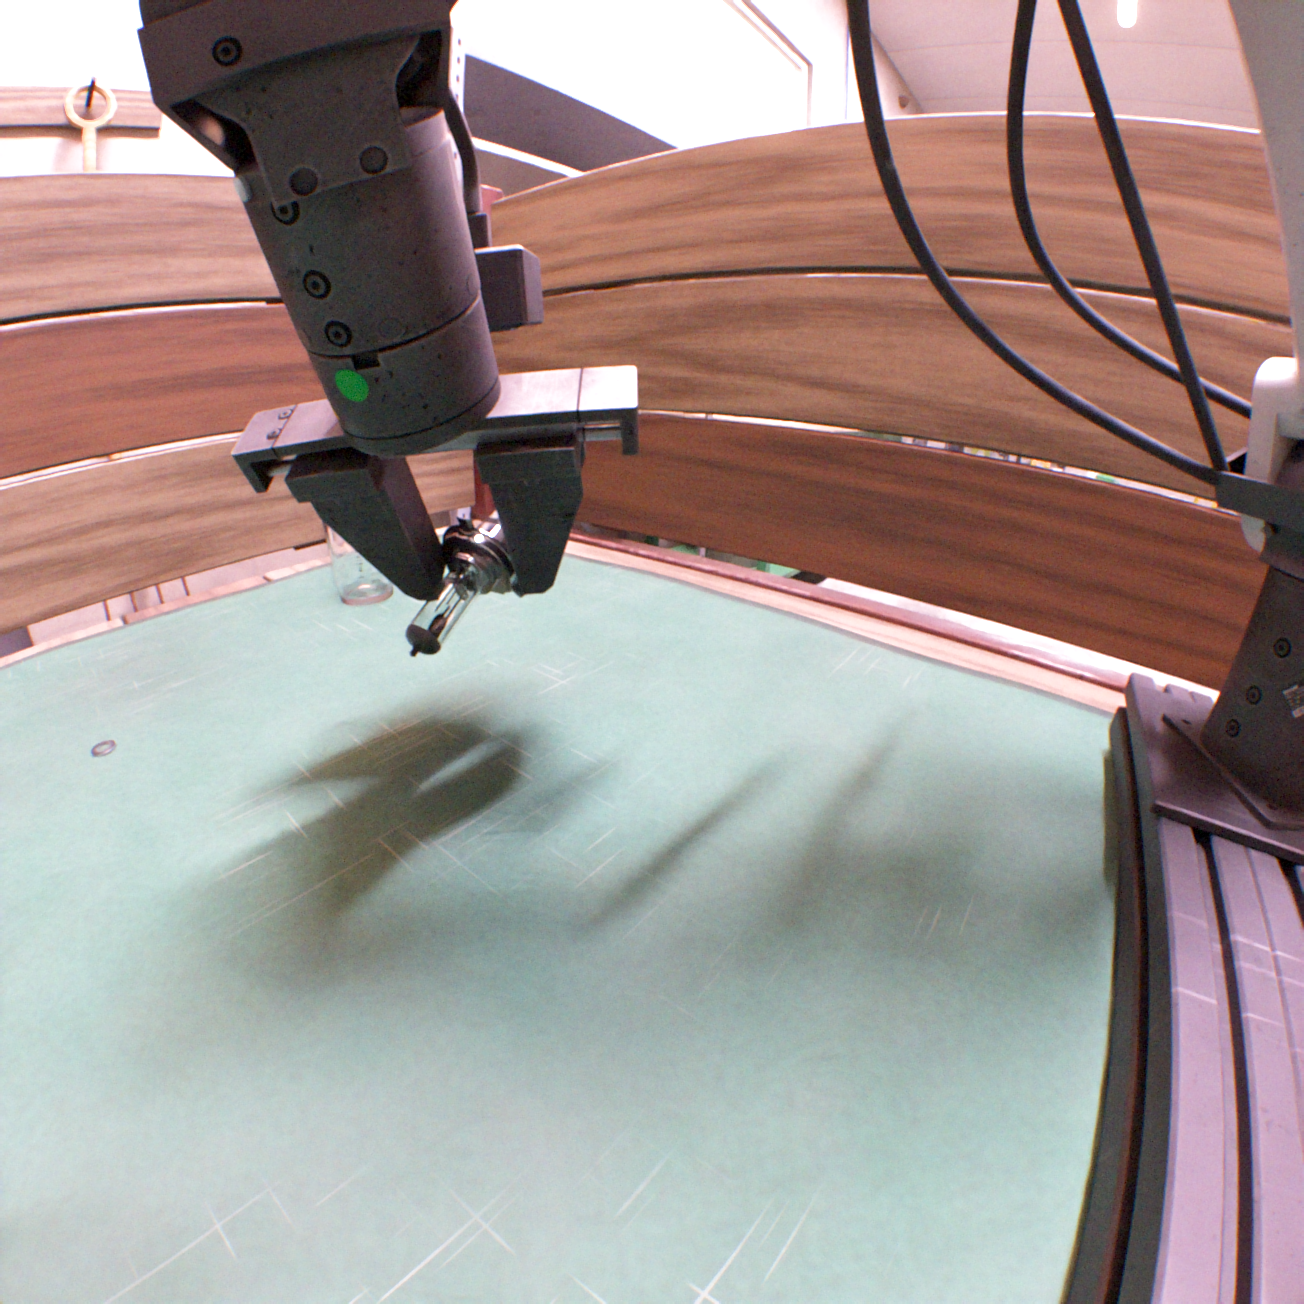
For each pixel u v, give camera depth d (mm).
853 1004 170
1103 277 297
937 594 454
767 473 513
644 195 478
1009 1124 128
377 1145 124
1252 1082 91
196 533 491
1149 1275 63
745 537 550
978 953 185
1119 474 338
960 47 3125
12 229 268
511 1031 161
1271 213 210
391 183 110
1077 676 395
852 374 434
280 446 183
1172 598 339
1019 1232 100
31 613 381
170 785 249
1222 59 2099
